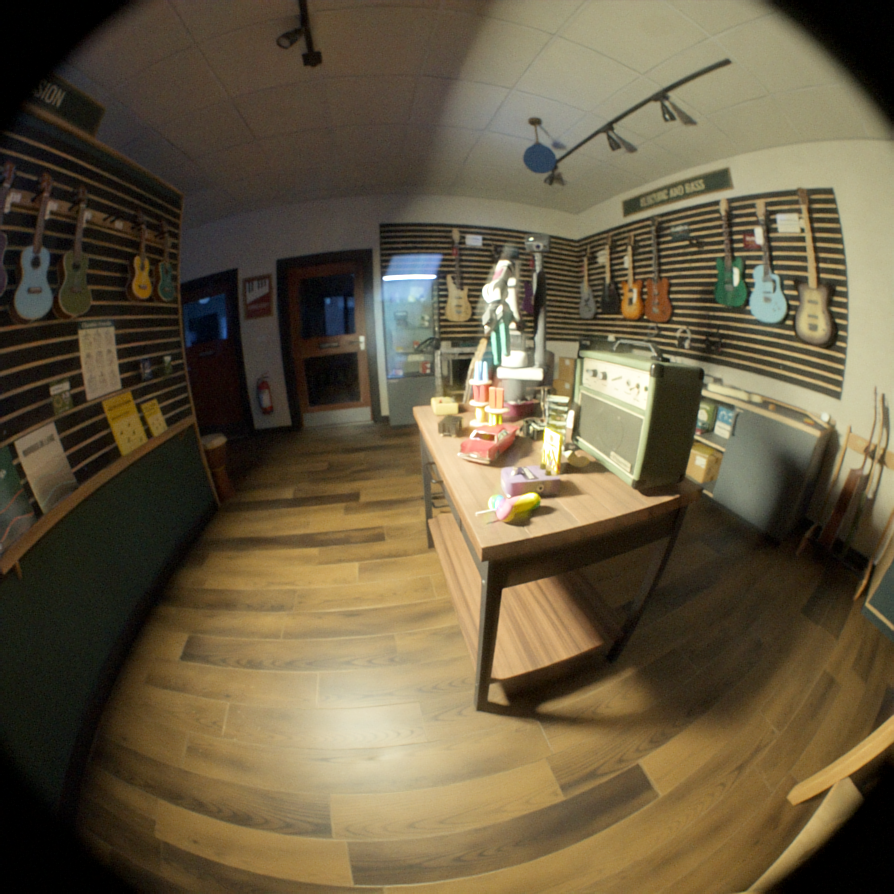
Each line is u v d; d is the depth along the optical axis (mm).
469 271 3500
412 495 2183
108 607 683
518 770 566
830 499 1031
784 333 1304
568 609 972
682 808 278
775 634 706
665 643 902
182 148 1036
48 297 370
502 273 847
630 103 1018
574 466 774
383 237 3144
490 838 359
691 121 934
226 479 2080
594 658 923
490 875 240
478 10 459
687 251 1999
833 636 486
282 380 3471
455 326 3707
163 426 1302
